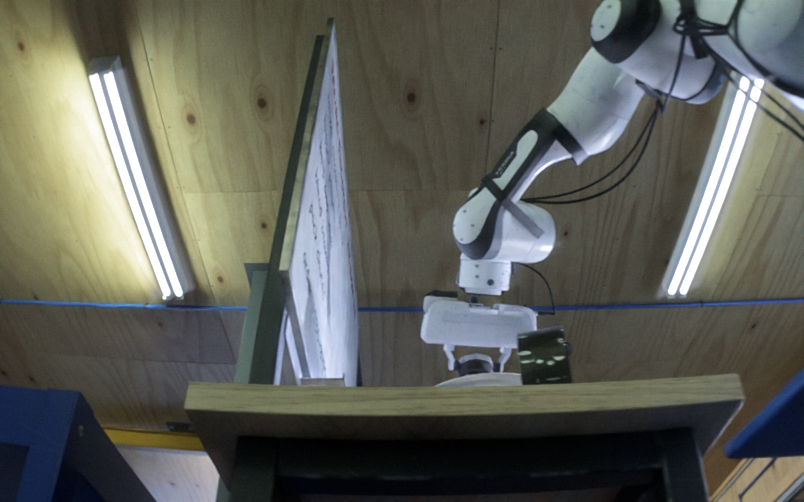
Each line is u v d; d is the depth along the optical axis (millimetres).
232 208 2752
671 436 579
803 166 2534
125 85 2295
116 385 3768
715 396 561
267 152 2547
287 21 2151
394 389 579
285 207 945
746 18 551
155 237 2810
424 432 581
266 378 751
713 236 2843
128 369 3635
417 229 2831
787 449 442
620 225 2803
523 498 691
